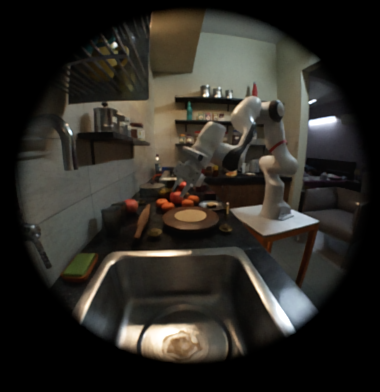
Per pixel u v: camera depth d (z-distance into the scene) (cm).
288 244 192.0
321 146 496.0
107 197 71.2
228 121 209.7
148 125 177.8
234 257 47.7
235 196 206.0
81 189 50.4
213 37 203.2
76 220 46.9
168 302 49.4
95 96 41.5
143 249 50.6
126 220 72.2
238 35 202.0
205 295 51.1
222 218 75.3
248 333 35.4
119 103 84.9
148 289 49.1
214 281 50.9
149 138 184.4
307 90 178.4
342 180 382.9
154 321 42.6
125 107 95.8
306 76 174.3
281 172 87.0
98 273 38.5
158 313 44.1
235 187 203.3
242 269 43.3
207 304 49.2
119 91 41.9
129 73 41.1
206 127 56.6
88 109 53.3
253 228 83.8
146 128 166.1
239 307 43.0
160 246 52.5
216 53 209.1
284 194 212.7
